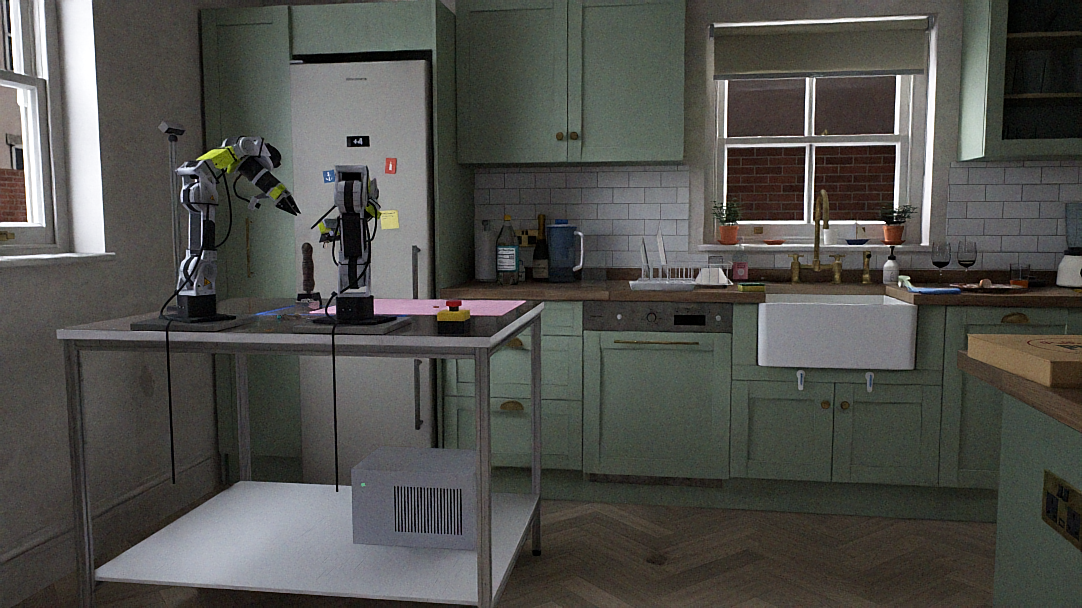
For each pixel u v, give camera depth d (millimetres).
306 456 3569
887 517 3306
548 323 3408
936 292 3136
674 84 3490
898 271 3639
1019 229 3626
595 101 3557
